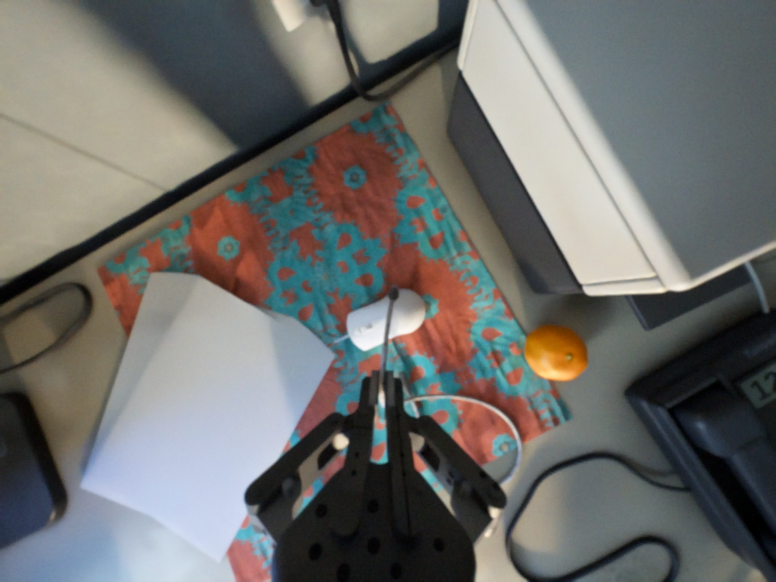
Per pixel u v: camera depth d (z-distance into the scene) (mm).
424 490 119
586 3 141
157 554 310
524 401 290
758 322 259
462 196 306
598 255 174
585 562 280
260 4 214
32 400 330
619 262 161
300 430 305
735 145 133
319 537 100
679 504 276
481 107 218
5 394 323
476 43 187
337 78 308
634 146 136
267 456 304
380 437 299
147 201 332
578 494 283
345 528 97
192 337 314
